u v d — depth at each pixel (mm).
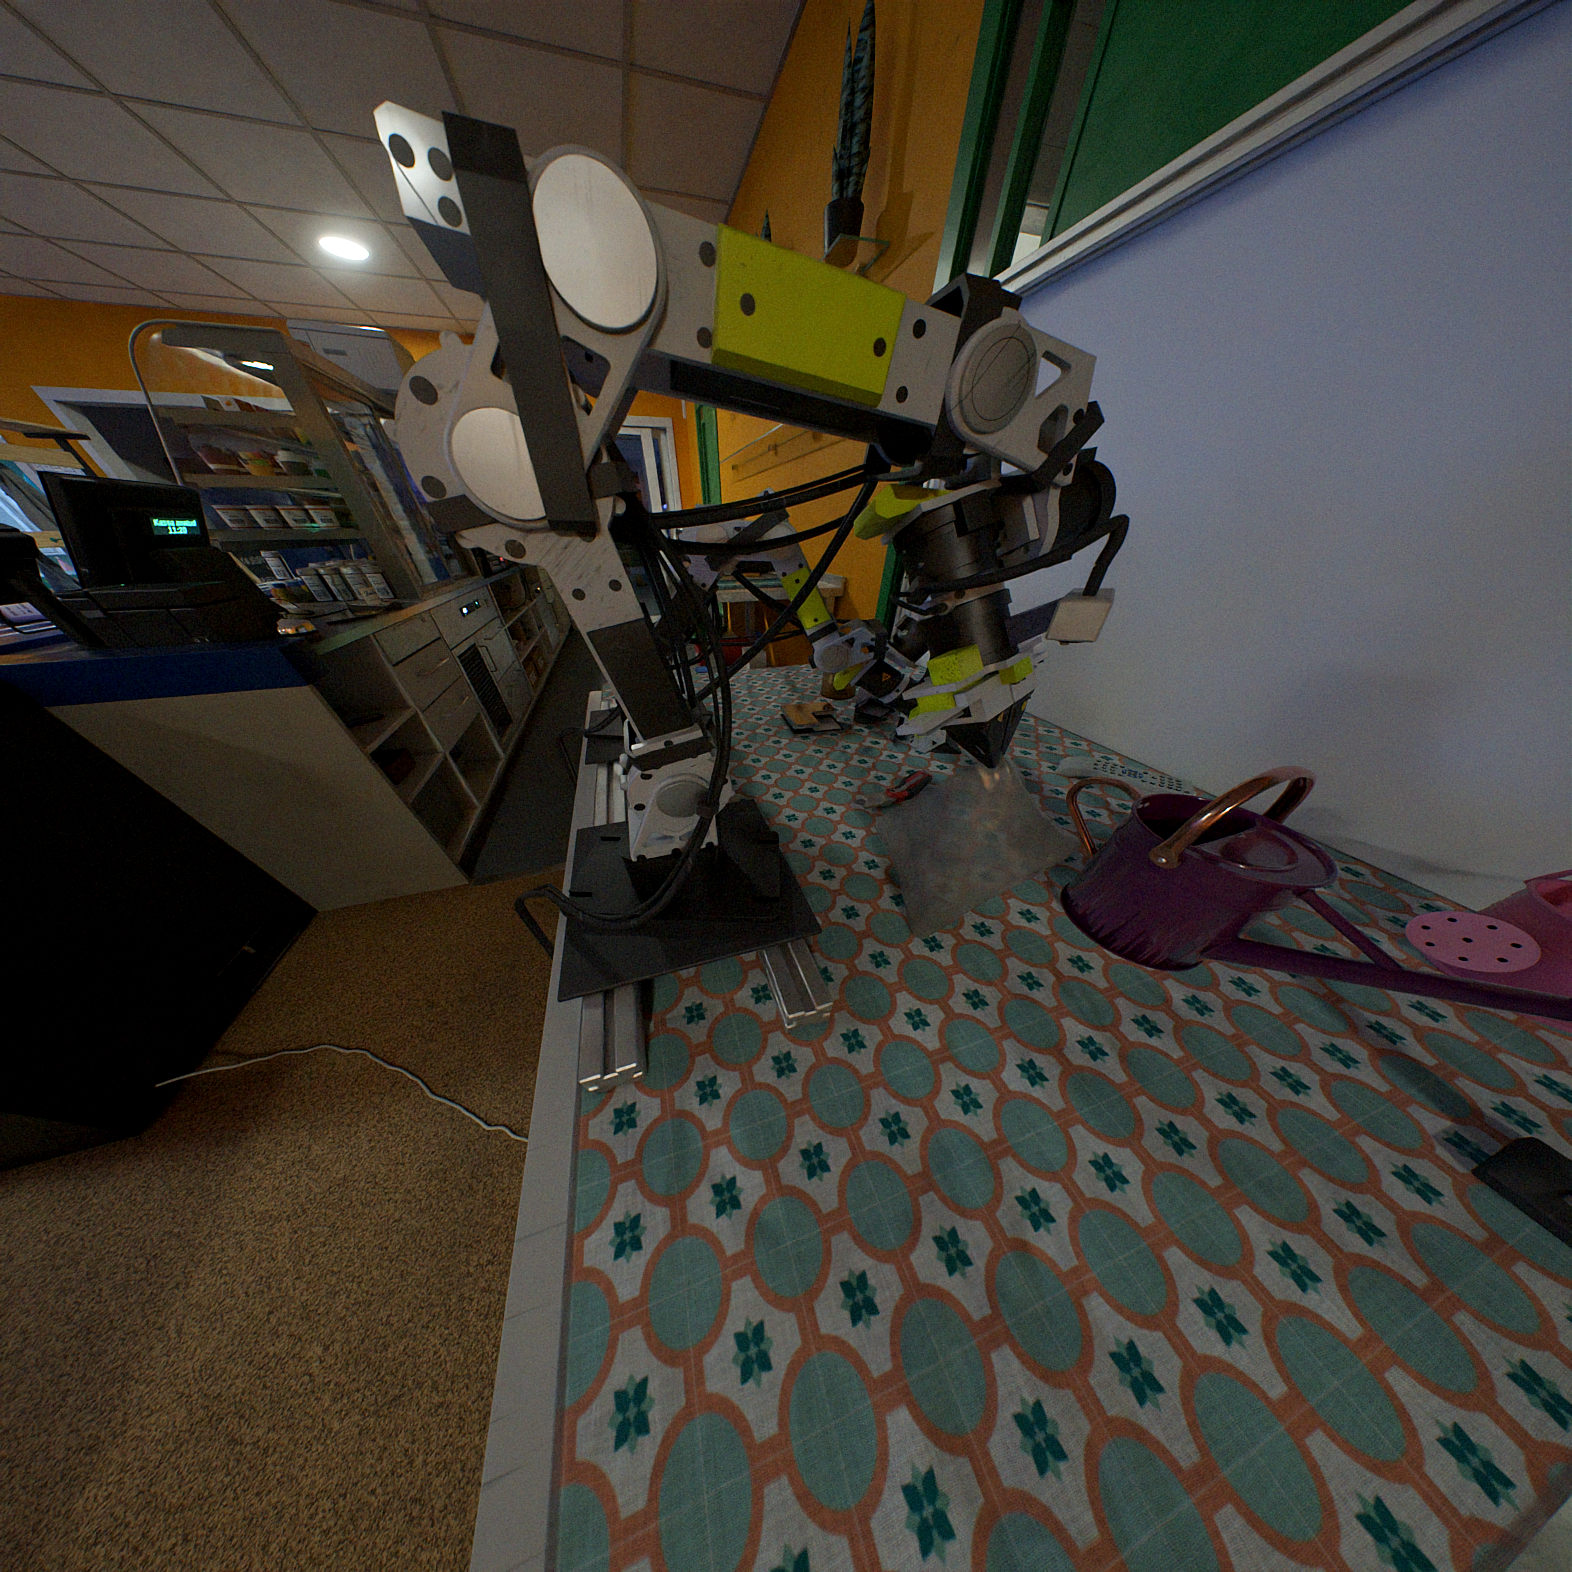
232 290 2579
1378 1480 172
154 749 880
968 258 882
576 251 136
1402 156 379
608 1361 198
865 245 1156
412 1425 541
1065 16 672
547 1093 295
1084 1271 221
